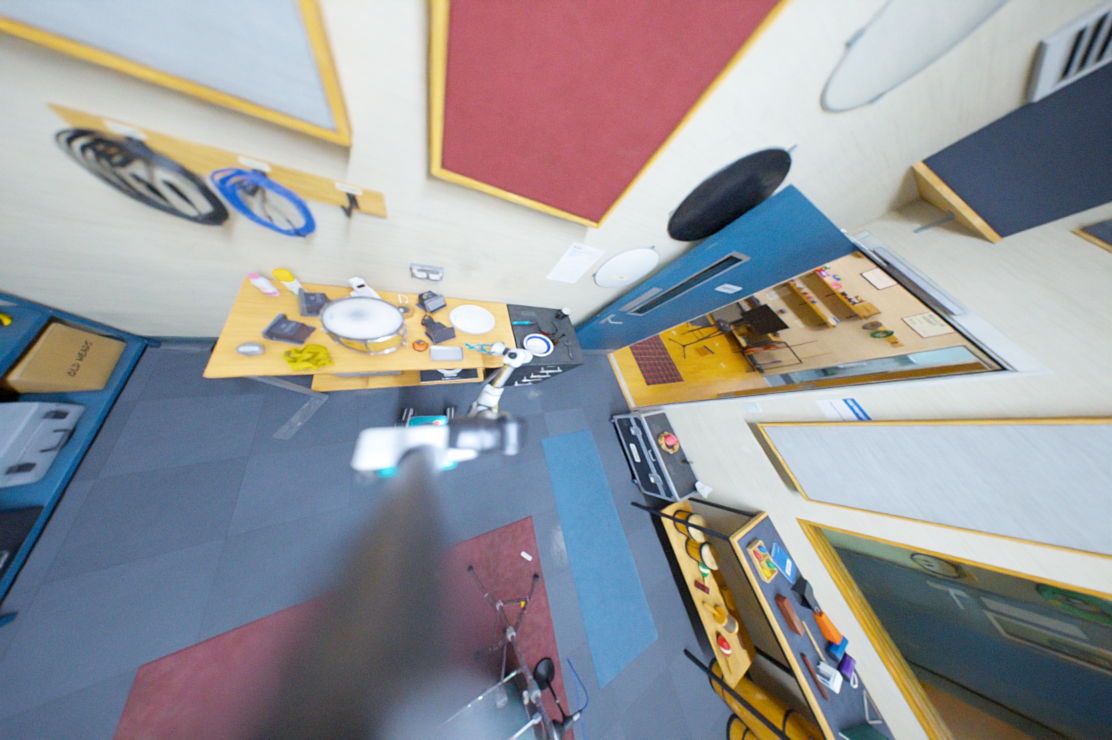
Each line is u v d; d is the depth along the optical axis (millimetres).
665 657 1608
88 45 359
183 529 1072
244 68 399
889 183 957
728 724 1562
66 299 938
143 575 978
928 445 1026
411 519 105
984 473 924
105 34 350
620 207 882
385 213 756
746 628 1719
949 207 945
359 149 589
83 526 977
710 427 1896
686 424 2071
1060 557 852
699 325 4530
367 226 808
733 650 1548
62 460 980
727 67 485
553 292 1446
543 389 2281
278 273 846
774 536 1486
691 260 1086
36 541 922
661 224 1001
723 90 577
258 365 815
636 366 3076
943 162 849
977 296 966
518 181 660
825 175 872
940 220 1028
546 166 630
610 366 2860
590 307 1749
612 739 1311
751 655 1581
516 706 1022
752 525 1462
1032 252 876
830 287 3647
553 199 732
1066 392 836
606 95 502
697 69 482
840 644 1247
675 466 1907
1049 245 852
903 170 902
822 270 3778
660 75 483
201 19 349
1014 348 903
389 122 547
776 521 1551
